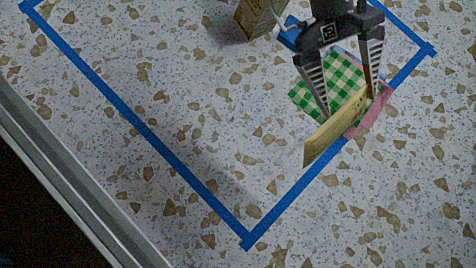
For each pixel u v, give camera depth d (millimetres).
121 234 420
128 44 1150
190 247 1008
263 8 1034
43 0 1169
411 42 1218
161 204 1033
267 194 1059
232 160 1078
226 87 1135
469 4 1272
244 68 1155
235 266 1004
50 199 1785
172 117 1099
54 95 1093
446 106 1167
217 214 1036
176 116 1101
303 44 705
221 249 1012
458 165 1120
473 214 1084
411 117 1150
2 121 437
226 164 1074
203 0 1207
